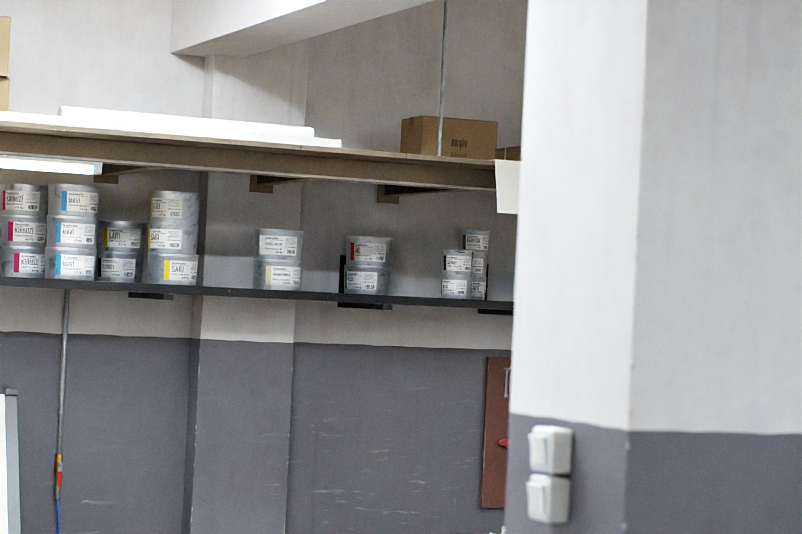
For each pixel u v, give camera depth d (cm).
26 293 757.1
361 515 814.1
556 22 330.3
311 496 805.1
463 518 833.2
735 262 309.4
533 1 338.5
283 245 753.6
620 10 310.5
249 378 781.4
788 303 313.4
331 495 808.7
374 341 816.3
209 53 774.0
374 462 816.5
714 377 307.8
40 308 759.4
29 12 757.4
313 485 805.4
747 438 310.3
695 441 306.4
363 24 814.0
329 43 807.9
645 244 302.7
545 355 327.8
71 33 764.1
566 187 324.0
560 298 324.0
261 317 783.4
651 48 303.1
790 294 313.6
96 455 768.5
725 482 308.7
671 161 304.6
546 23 333.7
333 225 808.8
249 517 781.5
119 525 772.3
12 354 755.0
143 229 756.1
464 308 833.2
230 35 717.5
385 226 818.3
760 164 311.2
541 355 329.1
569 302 321.1
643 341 302.6
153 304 777.7
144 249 776.2
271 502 785.3
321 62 806.5
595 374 311.9
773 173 312.2
